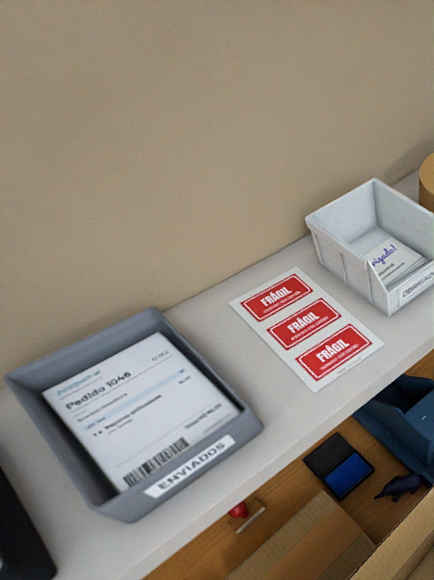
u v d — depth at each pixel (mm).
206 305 454
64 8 298
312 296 457
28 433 374
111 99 331
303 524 611
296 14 382
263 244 484
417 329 428
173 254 422
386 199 471
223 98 376
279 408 380
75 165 339
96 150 341
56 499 341
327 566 578
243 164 417
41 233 350
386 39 450
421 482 729
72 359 380
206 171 398
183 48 342
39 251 356
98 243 376
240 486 342
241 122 396
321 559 583
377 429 772
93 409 361
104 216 368
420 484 742
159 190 382
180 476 326
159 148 365
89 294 396
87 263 380
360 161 511
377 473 756
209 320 442
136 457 336
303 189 478
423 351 430
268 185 447
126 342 401
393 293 417
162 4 324
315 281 472
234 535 705
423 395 739
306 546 593
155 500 325
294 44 392
